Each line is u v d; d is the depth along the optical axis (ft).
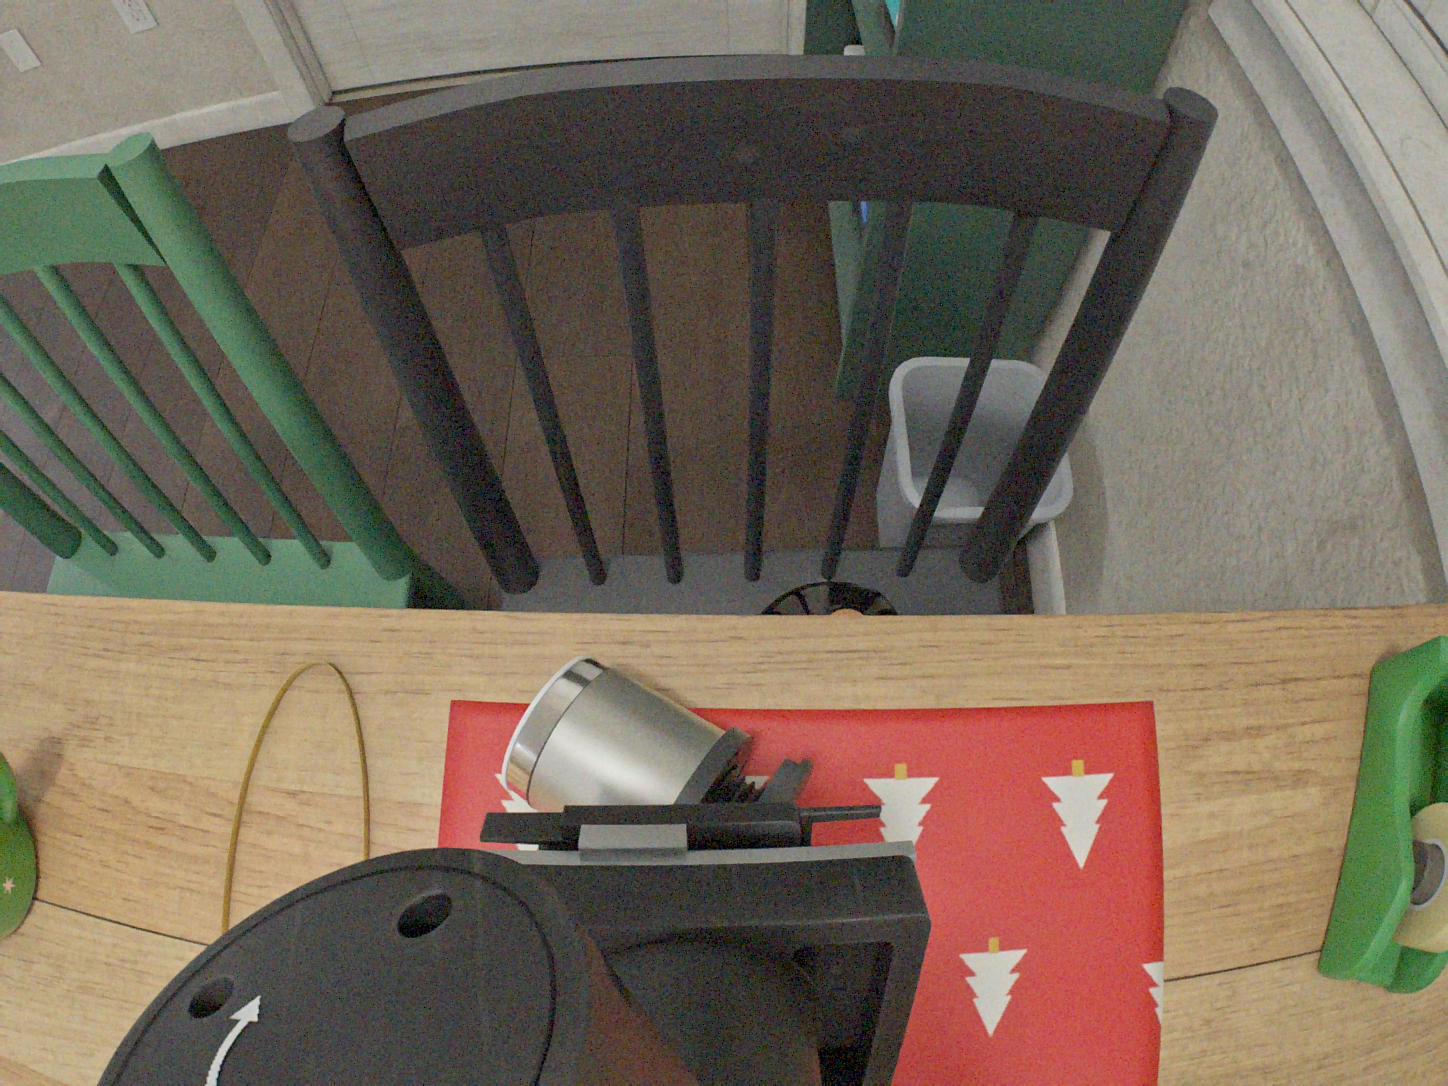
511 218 1.236
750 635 1.152
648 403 1.603
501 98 1.027
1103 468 2.879
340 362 4.460
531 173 1.156
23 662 1.266
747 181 1.169
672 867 0.565
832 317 4.213
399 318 1.350
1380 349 1.277
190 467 1.956
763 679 1.128
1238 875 0.932
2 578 4.243
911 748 1.068
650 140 1.101
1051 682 1.075
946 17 2.038
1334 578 1.512
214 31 4.583
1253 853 0.939
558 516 3.969
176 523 2.211
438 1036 0.214
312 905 0.299
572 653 1.171
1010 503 1.793
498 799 1.105
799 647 1.138
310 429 1.725
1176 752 1.012
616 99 1.033
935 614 2.100
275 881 1.091
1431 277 1.059
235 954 0.285
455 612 1.213
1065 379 1.429
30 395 4.738
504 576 2.150
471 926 0.256
